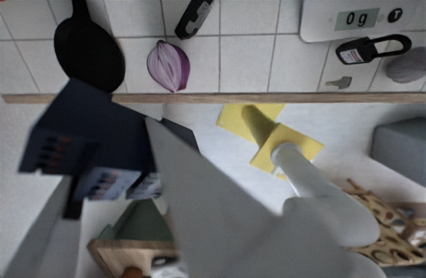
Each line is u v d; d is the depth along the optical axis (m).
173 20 0.230
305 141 0.516
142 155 0.062
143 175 0.063
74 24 0.232
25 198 0.343
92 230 0.527
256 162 0.565
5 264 0.312
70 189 0.058
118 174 0.053
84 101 0.059
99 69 0.264
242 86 0.268
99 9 0.228
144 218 0.708
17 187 0.330
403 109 1.128
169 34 0.238
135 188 0.064
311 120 1.199
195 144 0.105
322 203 0.289
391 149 1.107
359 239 0.254
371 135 1.232
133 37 0.243
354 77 0.253
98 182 0.052
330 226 0.259
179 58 0.201
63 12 0.231
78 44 0.248
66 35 0.242
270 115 1.184
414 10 0.198
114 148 0.055
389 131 1.092
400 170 1.084
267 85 0.266
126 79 0.272
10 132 0.318
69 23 0.229
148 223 0.684
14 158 0.324
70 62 0.261
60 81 0.279
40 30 0.244
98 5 0.226
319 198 0.305
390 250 0.840
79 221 0.054
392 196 1.512
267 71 0.255
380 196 1.520
